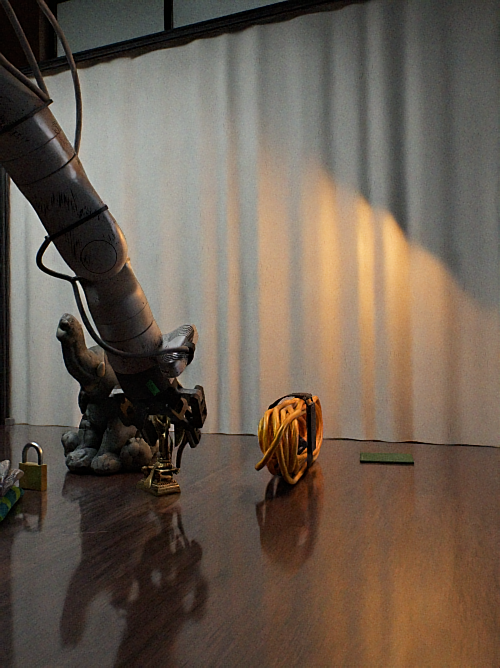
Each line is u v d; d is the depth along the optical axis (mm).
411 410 1219
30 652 391
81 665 374
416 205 1210
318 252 1280
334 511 711
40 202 564
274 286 1323
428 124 1197
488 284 1149
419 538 608
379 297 1232
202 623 428
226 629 419
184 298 1416
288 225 1317
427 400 1191
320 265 1278
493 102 1147
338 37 1280
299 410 832
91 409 984
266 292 1322
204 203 1384
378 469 946
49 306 1560
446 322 1179
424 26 1203
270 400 1316
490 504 732
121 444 953
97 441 973
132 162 1475
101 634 414
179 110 1425
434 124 1193
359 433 1242
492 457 1032
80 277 658
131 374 700
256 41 1339
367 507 727
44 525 672
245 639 404
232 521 677
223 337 1369
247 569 531
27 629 423
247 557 561
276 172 1327
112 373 948
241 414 1355
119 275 672
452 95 1187
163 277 1425
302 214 1295
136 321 667
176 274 1421
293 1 1276
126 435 960
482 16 1161
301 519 681
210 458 1060
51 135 541
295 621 429
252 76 1342
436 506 727
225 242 1363
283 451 787
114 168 1486
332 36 1286
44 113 536
